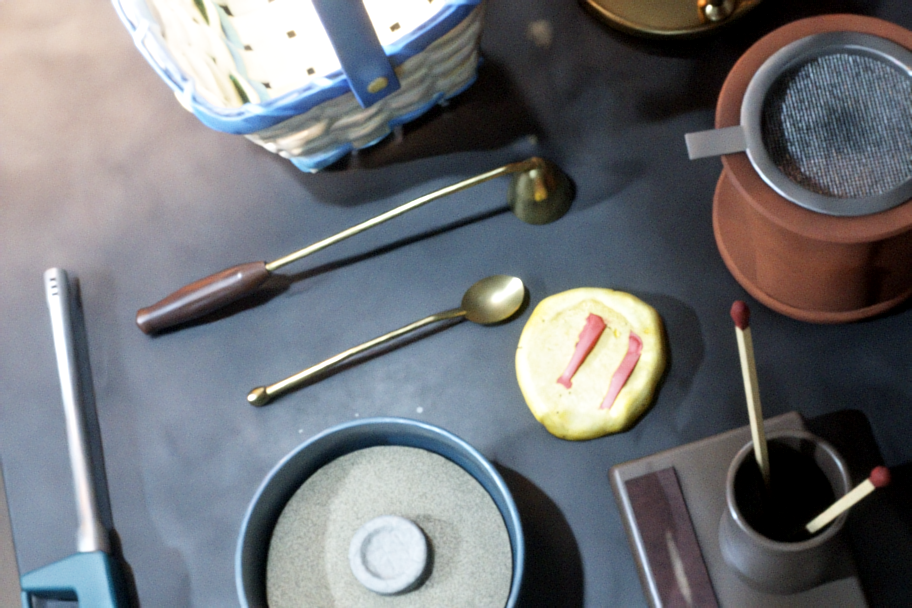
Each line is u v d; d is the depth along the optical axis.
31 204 0.806
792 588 0.654
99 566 0.705
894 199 0.635
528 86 0.789
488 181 0.773
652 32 0.779
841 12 0.779
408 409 0.735
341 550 0.671
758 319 0.727
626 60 0.787
